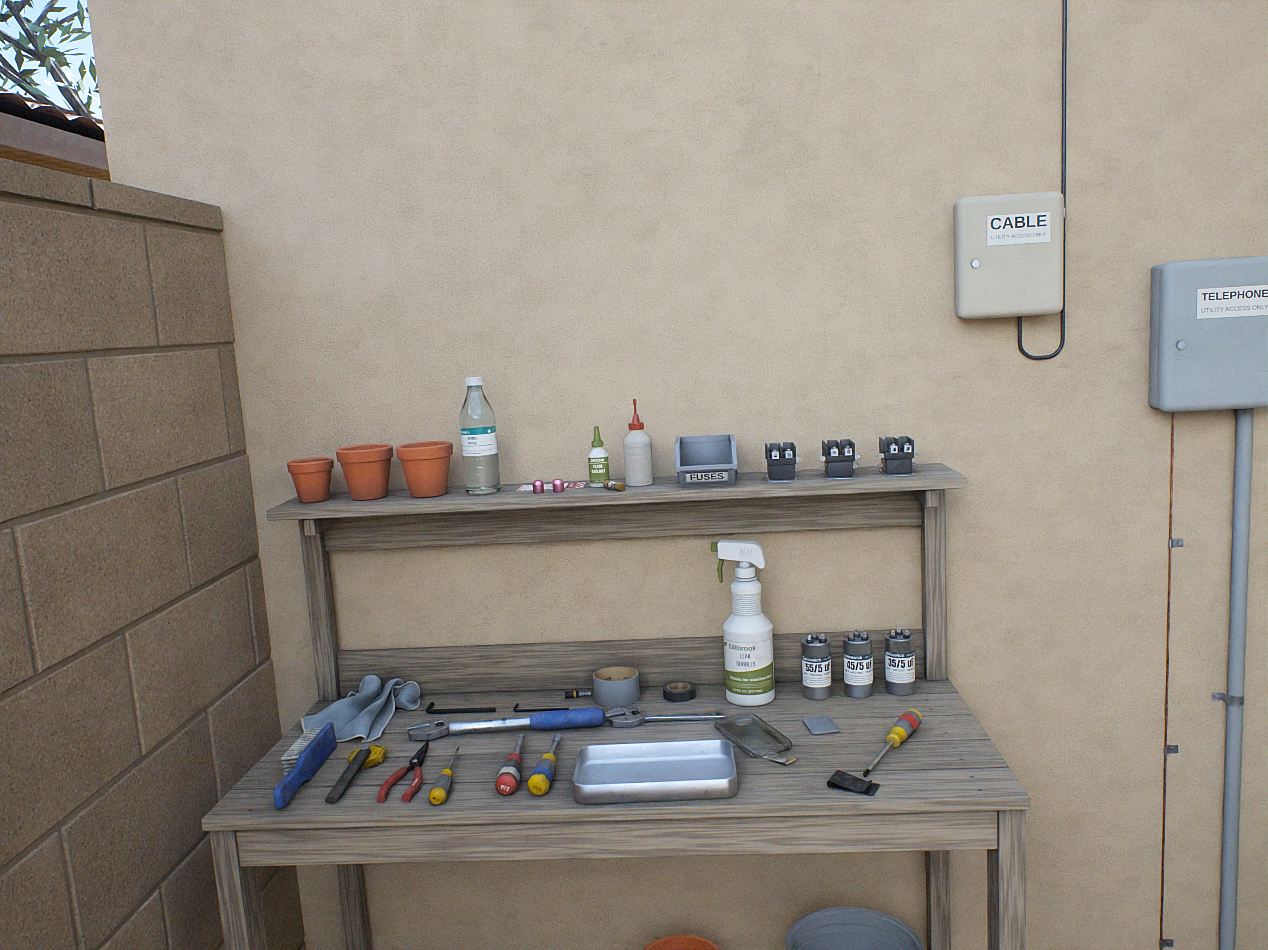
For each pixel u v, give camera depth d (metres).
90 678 1.421
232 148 1.858
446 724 1.767
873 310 1.835
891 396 1.857
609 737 1.711
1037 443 1.855
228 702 1.816
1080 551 1.881
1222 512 1.855
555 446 1.909
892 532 1.897
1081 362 1.828
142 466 1.577
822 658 1.806
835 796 1.458
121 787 1.479
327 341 1.903
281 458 1.944
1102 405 1.837
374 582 1.972
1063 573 1.890
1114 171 1.774
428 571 1.962
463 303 1.877
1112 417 1.840
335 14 1.810
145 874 1.529
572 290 1.862
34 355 1.339
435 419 1.914
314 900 2.087
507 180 1.838
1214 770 1.931
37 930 1.285
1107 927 1.994
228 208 1.875
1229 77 1.739
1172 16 1.729
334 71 1.826
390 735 1.775
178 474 1.691
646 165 1.819
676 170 1.817
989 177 1.788
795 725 1.715
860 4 1.756
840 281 1.831
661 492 1.725
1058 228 1.732
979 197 1.737
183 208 1.734
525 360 1.887
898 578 1.909
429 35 1.806
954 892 2.001
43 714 1.318
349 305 1.890
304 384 1.919
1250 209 1.770
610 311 1.863
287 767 1.617
